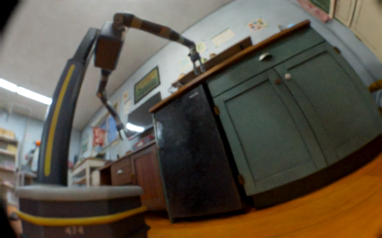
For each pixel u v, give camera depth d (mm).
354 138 393
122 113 2279
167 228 640
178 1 1548
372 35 264
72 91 484
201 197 670
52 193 198
